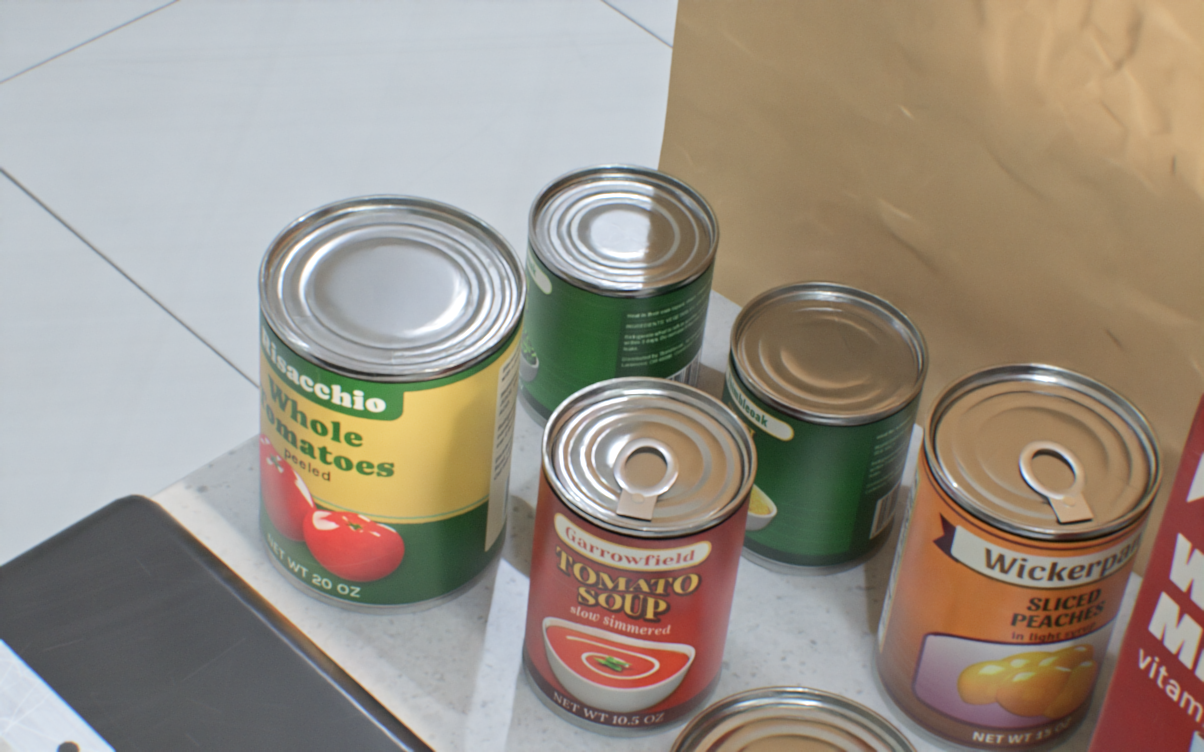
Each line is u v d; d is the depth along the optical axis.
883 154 1.012
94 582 0.865
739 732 0.900
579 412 0.908
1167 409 0.971
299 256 0.931
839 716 0.908
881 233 1.032
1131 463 0.895
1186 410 0.965
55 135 2.561
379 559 0.950
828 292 0.992
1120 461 0.895
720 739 0.898
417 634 0.965
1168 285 0.941
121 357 2.361
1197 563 0.787
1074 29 0.919
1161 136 0.914
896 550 1.010
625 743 0.937
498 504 0.968
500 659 0.959
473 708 0.943
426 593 0.967
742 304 1.096
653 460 0.895
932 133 0.988
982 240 0.994
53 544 0.876
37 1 2.704
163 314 2.403
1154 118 0.913
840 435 0.949
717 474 0.893
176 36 2.679
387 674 0.951
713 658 0.934
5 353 2.354
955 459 0.891
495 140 2.604
